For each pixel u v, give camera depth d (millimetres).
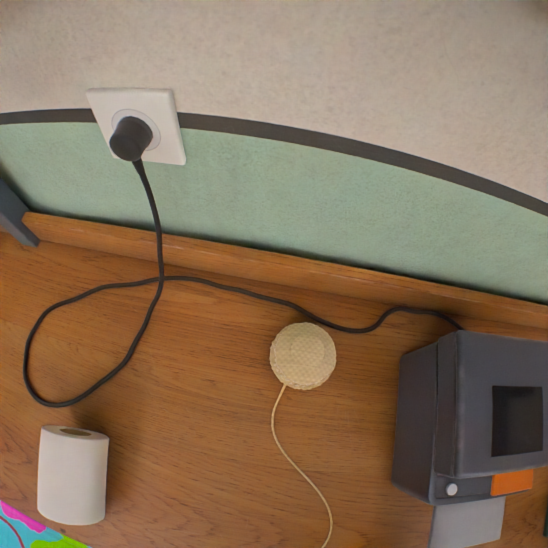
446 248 354
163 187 328
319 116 221
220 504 306
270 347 359
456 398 251
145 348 375
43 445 240
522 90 157
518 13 112
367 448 352
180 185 322
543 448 225
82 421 323
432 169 247
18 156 288
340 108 211
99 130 252
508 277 388
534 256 329
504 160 217
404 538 302
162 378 362
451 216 298
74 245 417
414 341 419
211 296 415
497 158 217
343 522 309
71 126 247
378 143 235
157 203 359
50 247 415
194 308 405
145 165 296
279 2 144
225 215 365
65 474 231
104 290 399
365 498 324
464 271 396
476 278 408
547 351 271
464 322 440
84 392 334
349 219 336
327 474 334
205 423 346
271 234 390
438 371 294
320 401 373
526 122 178
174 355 376
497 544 292
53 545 240
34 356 345
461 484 249
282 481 326
